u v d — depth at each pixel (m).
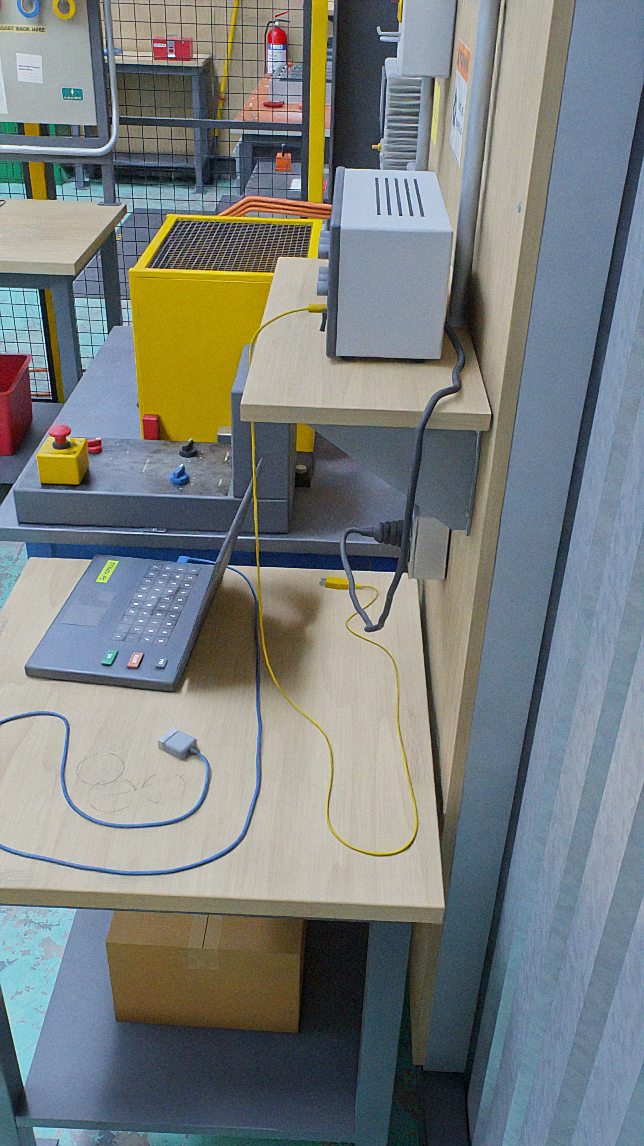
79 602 1.638
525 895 1.232
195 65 7.200
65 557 1.883
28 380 3.634
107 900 1.185
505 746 1.246
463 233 1.197
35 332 5.004
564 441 1.023
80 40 3.193
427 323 1.110
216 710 1.455
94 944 1.776
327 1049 1.621
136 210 7.182
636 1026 0.772
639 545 0.815
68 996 1.689
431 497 1.172
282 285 1.383
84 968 1.735
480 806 1.303
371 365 1.136
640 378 0.867
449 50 1.639
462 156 1.440
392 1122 1.728
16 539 1.812
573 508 1.085
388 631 1.632
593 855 0.913
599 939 0.883
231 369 1.961
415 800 1.315
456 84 1.563
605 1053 0.852
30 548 1.869
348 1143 1.696
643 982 0.759
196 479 1.824
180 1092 1.555
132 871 1.197
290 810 1.294
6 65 3.239
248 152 5.044
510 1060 1.264
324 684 1.513
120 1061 1.595
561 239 0.916
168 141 7.964
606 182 0.889
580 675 1.040
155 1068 1.587
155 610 1.625
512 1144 1.284
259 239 2.111
